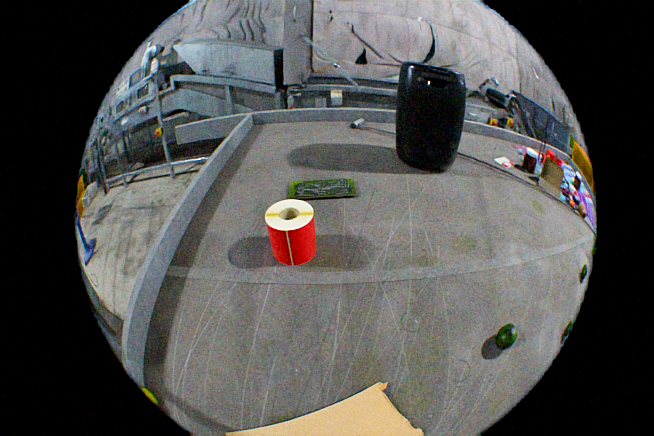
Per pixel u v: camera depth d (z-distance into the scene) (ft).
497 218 2.211
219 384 1.066
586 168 3.722
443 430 0.787
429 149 2.645
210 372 1.120
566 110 8.032
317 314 1.515
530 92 9.407
